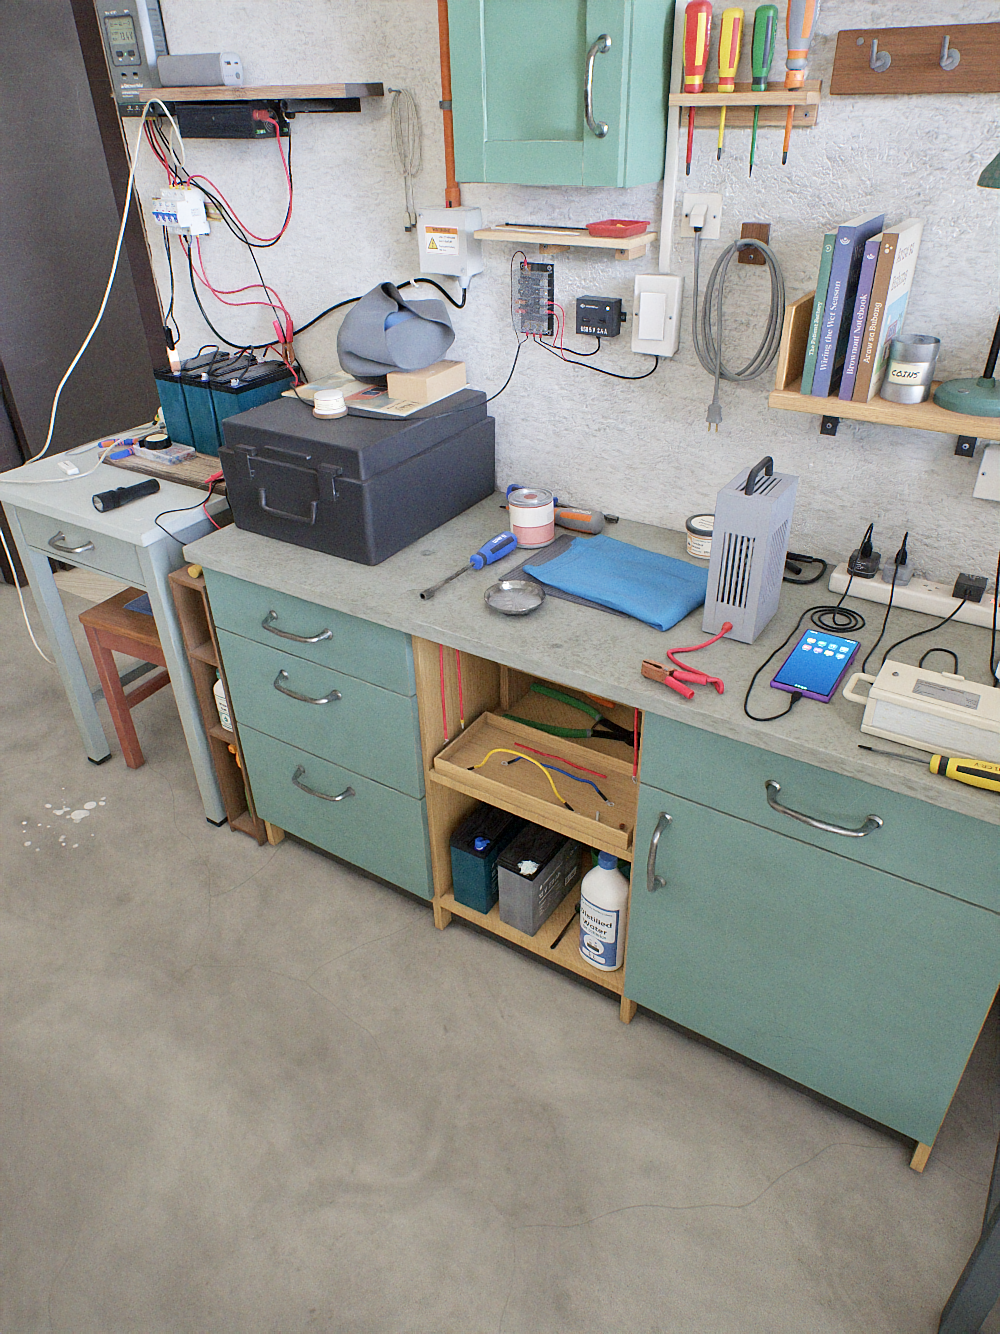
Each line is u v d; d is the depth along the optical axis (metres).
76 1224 1.358
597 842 1.443
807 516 1.477
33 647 2.782
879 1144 1.432
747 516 1.191
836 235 1.128
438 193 1.566
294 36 1.576
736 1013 1.426
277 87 1.524
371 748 1.625
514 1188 1.388
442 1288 1.275
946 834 1.076
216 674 1.843
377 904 1.876
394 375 1.603
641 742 1.294
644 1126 1.465
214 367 1.893
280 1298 1.269
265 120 1.585
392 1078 1.546
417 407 1.580
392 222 1.643
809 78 1.197
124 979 1.732
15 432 3.138
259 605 1.607
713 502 1.556
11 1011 1.677
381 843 1.753
